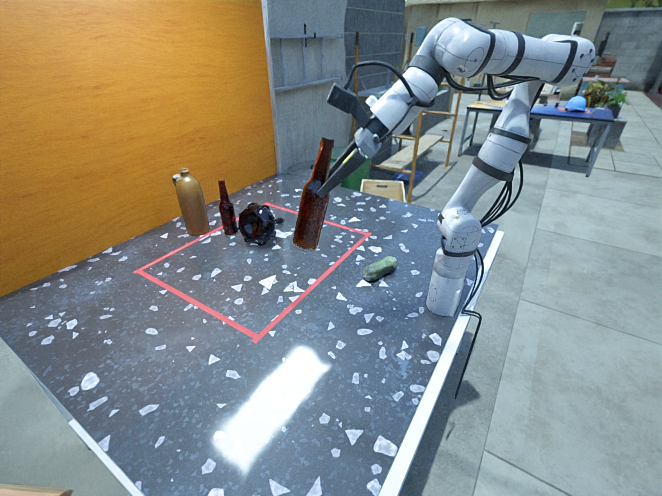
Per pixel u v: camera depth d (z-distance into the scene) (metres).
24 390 1.748
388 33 3.839
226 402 0.778
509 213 3.465
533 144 5.655
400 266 1.235
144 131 1.334
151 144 1.373
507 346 1.983
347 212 1.616
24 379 1.804
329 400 0.782
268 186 1.900
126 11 1.165
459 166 4.718
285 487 0.631
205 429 0.725
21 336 0.953
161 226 1.504
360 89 3.657
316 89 2.995
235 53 1.585
